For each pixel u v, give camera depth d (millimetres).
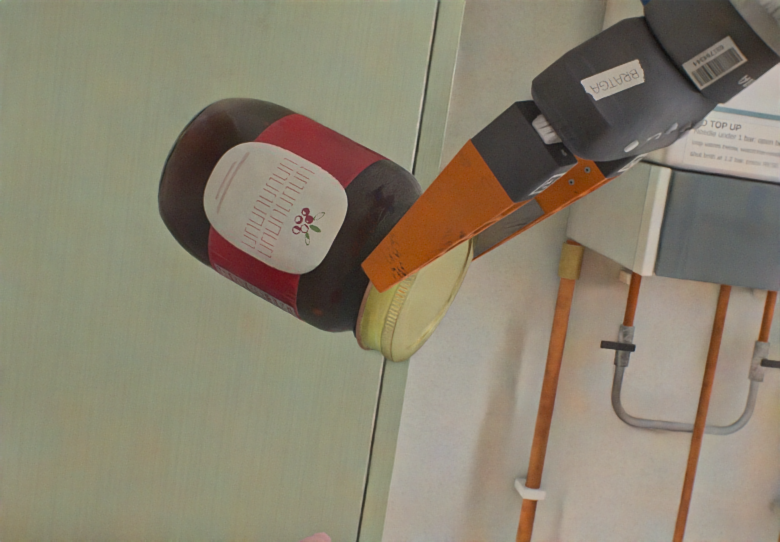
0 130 898
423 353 1742
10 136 900
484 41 1682
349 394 973
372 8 926
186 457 960
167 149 919
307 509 983
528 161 445
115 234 923
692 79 449
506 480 1794
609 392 1797
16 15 886
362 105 937
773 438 1851
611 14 1660
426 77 947
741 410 1835
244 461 968
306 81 927
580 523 1824
